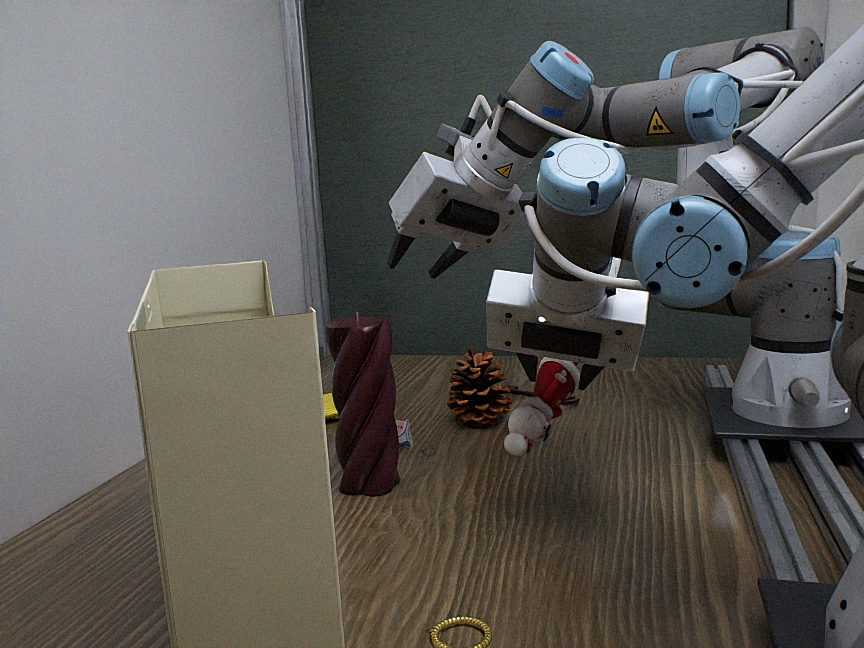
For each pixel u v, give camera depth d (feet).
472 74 4.796
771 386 2.823
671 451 2.931
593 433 3.172
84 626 1.973
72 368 2.763
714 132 2.280
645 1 4.434
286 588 1.516
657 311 4.782
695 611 1.891
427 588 2.063
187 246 3.469
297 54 4.394
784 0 4.237
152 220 3.219
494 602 1.979
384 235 5.184
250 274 2.401
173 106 3.365
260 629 1.515
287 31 4.384
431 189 2.529
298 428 1.466
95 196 2.880
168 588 1.443
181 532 1.432
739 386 2.946
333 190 5.219
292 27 4.369
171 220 3.350
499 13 4.674
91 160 2.859
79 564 2.302
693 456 2.870
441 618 1.921
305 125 4.475
